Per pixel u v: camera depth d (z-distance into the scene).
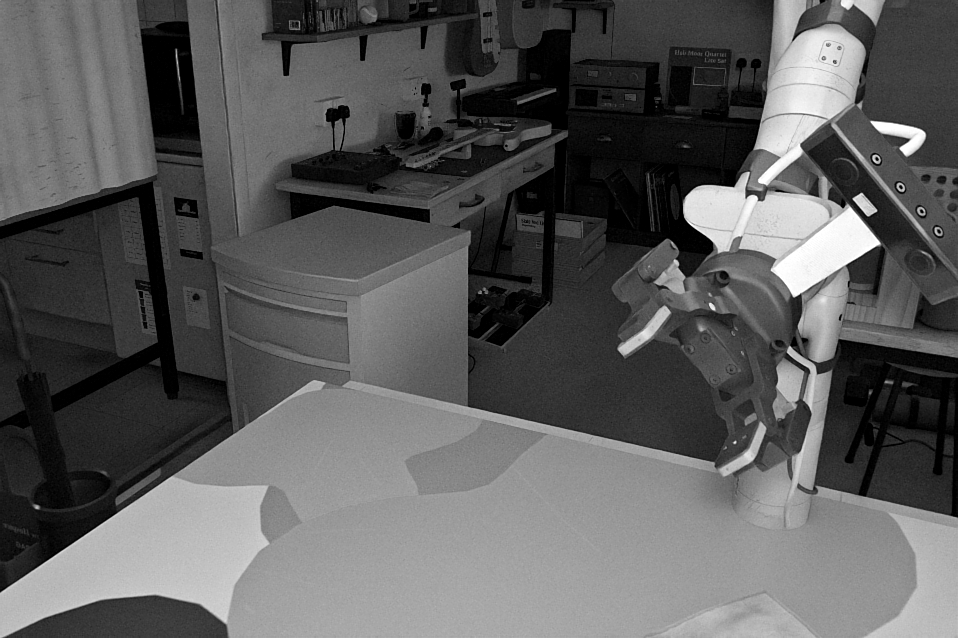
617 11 4.978
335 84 3.316
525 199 5.048
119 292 3.390
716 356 0.528
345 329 2.192
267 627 0.953
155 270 3.079
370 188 2.879
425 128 3.732
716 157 4.599
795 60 0.753
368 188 2.881
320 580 1.024
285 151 3.107
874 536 1.103
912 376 3.351
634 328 0.480
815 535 1.105
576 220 4.230
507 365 3.539
